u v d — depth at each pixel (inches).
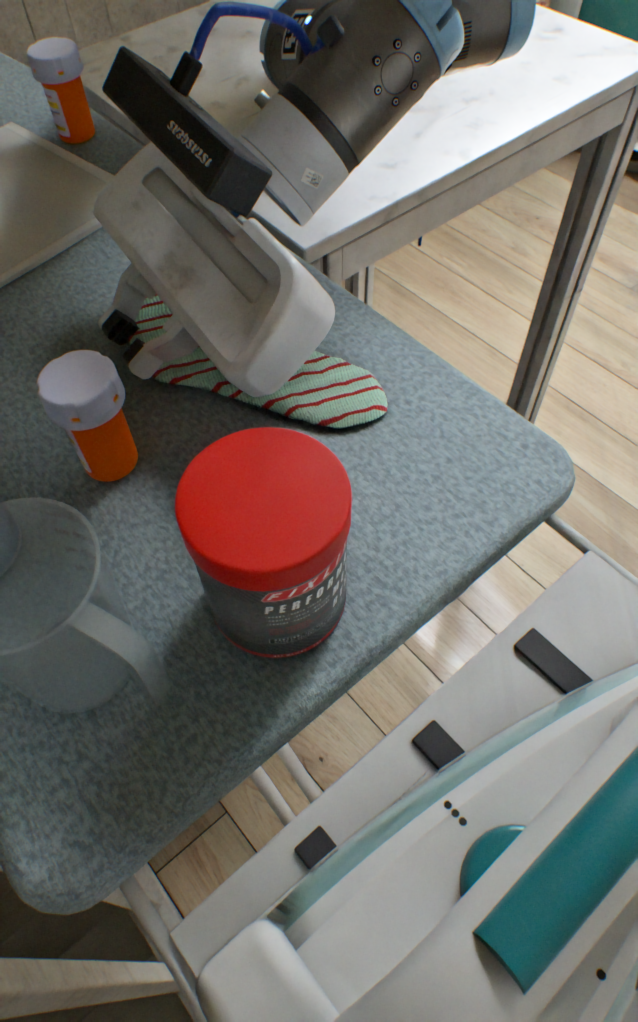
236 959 8.49
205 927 11.82
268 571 10.87
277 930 8.82
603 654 14.20
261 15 14.46
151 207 17.52
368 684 49.88
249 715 13.39
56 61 22.98
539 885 6.81
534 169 26.88
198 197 16.06
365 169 24.00
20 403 18.27
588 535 55.89
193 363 18.35
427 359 18.49
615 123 28.44
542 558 54.91
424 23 14.70
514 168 26.00
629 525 56.23
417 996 6.53
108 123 26.26
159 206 17.39
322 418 17.11
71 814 12.52
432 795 10.53
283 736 13.37
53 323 19.97
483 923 6.77
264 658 14.03
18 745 13.26
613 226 78.00
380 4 14.72
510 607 52.71
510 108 25.83
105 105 27.62
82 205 22.94
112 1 56.89
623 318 69.66
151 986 26.50
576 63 27.48
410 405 17.61
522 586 53.64
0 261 21.45
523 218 79.54
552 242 76.88
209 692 13.68
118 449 15.90
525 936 6.52
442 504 15.90
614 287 72.30
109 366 14.70
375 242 23.68
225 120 26.27
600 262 74.62
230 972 8.41
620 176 31.47
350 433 17.19
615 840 7.00
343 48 14.96
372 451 16.85
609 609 14.74
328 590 12.49
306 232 22.14
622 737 8.11
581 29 29.05
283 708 13.44
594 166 31.14
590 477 59.03
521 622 14.67
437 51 15.13
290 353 15.57
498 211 80.48
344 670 13.87
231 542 11.18
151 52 29.71
